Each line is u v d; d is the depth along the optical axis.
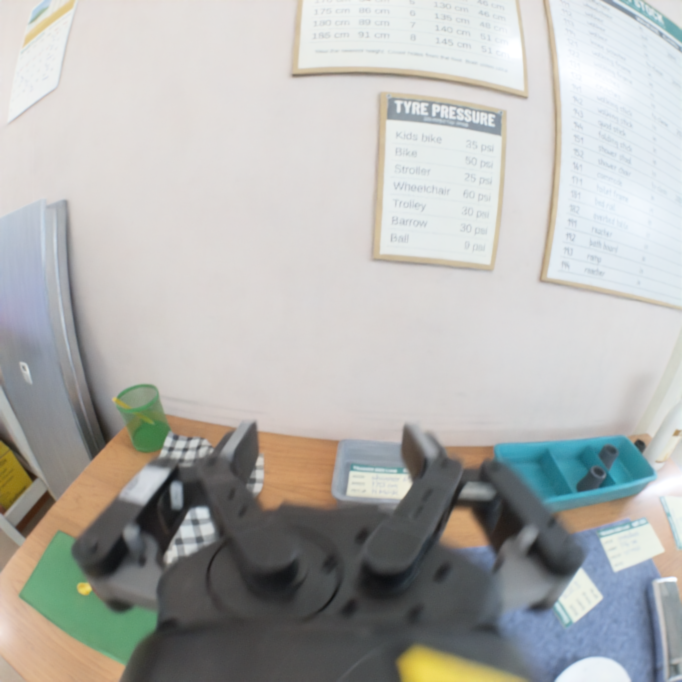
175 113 0.310
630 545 0.229
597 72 0.207
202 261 0.402
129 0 0.202
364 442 0.441
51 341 0.390
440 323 0.406
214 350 0.463
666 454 0.321
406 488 0.398
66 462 0.495
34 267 0.352
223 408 0.512
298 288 0.406
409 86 0.280
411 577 0.052
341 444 0.435
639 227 0.292
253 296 0.418
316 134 0.319
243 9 0.235
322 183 0.345
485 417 0.465
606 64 0.195
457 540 0.315
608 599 0.173
